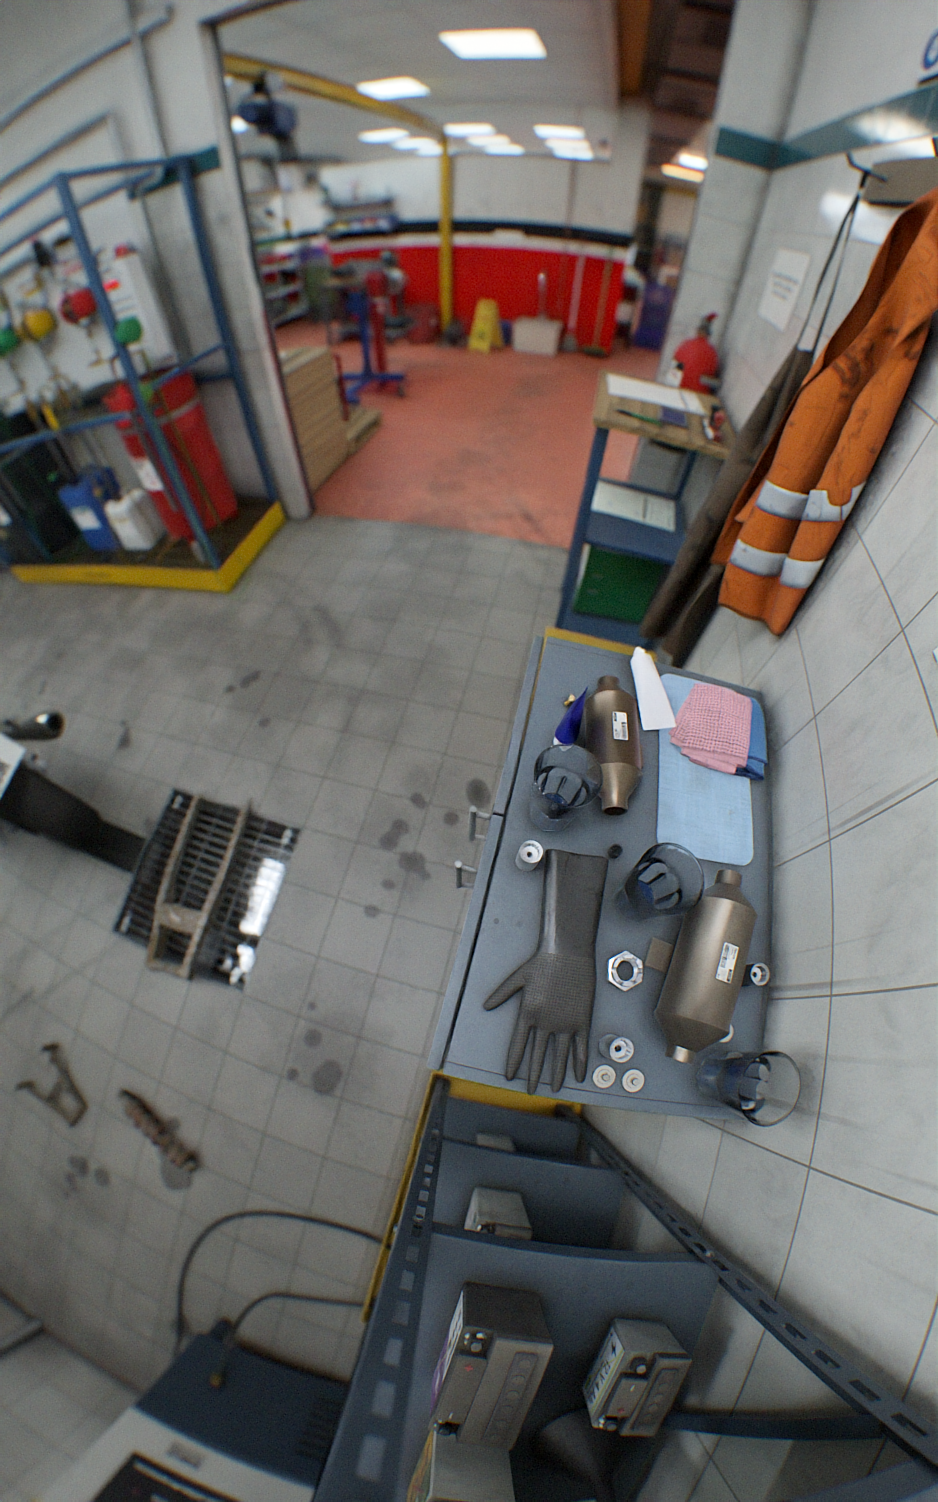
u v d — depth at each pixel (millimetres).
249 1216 981
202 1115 1116
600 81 1180
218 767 1652
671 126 1861
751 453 732
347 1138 1118
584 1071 499
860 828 443
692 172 4606
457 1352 245
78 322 986
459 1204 638
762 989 543
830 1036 391
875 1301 166
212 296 1189
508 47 847
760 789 680
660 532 1364
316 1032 1259
